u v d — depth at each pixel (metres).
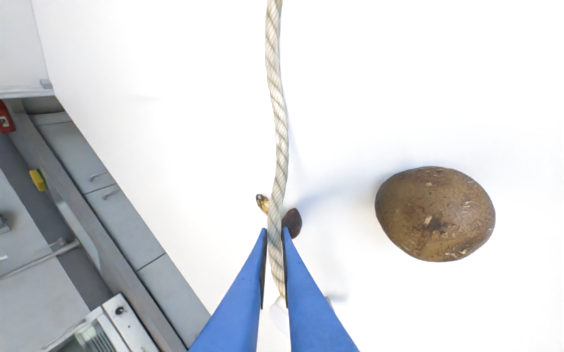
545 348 0.141
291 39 0.164
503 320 0.149
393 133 0.147
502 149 0.119
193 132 0.281
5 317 0.955
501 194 0.126
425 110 0.132
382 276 0.193
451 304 0.166
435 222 0.112
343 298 0.232
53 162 0.819
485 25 0.106
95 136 0.517
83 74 0.422
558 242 0.119
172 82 0.268
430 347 0.191
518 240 0.129
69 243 1.134
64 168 0.845
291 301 0.091
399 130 0.144
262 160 0.227
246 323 0.079
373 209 0.175
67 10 0.363
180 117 0.285
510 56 0.105
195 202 0.346
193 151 0.297
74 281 1.120
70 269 1.137
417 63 0.127
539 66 0.101
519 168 0.118
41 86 0.566
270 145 0.214
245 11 0.177
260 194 0.240
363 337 0.236
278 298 0.280
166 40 0.246
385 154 0.155
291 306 0.089
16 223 1.136
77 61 0.416
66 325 1.031
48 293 1.058
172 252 0.499
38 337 0.970
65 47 0.426
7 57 0.486
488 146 0.122
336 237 0.207
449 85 0.122
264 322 0.359
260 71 0.190
